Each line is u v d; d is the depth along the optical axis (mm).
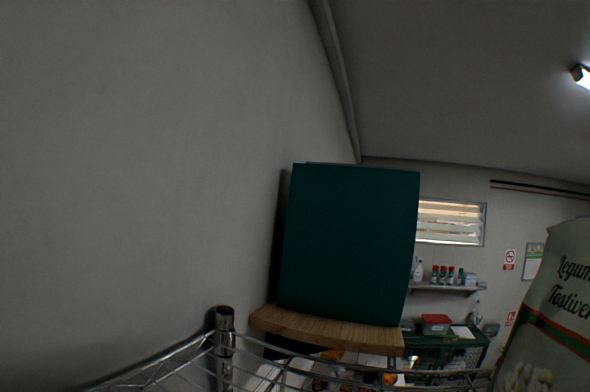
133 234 153
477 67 654
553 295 59
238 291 323
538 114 729
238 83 277
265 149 378
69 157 93
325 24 587
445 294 1864
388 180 381
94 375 84
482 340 1298
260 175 370
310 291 395
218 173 264
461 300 1789
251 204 349
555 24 225
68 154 92
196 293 231
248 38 277
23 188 60
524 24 324
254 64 306
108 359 104
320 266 397
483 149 1464
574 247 56
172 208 197
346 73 971
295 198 428
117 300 130
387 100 1151
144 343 148
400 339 292
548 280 70
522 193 1683
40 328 55
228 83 257
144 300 158
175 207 201
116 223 136
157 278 177
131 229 151
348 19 623
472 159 1759
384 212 376
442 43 609
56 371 52
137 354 137
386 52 761
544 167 1348
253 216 358
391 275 357
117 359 113
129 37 114
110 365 104
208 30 199
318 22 581
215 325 245
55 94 72
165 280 187
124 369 117
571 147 807
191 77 196
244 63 281
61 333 71
